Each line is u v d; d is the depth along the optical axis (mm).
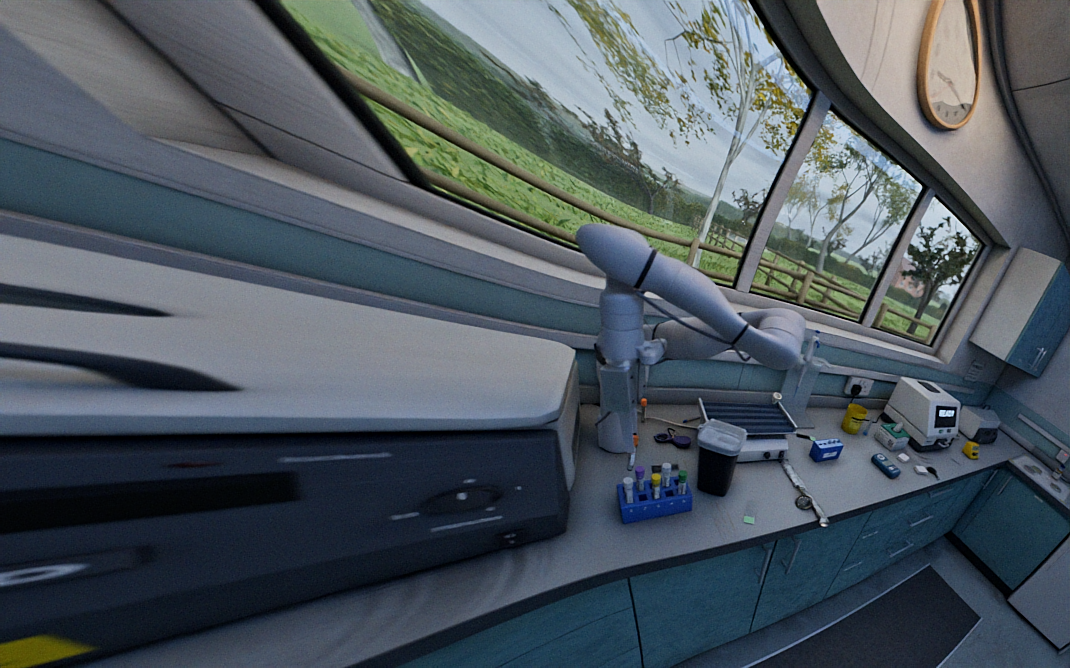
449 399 324
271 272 432
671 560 505
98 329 308
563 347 492
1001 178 1257
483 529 340
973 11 703
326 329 361
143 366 270
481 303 491
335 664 301
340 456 297
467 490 323
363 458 301
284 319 358
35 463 268
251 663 301
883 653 1363
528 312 518
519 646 417
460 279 472
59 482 270
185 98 433
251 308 360
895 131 864
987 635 1733
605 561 413
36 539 272
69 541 274
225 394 284
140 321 321
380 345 361
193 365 298
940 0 644
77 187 404
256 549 293
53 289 331
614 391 390
